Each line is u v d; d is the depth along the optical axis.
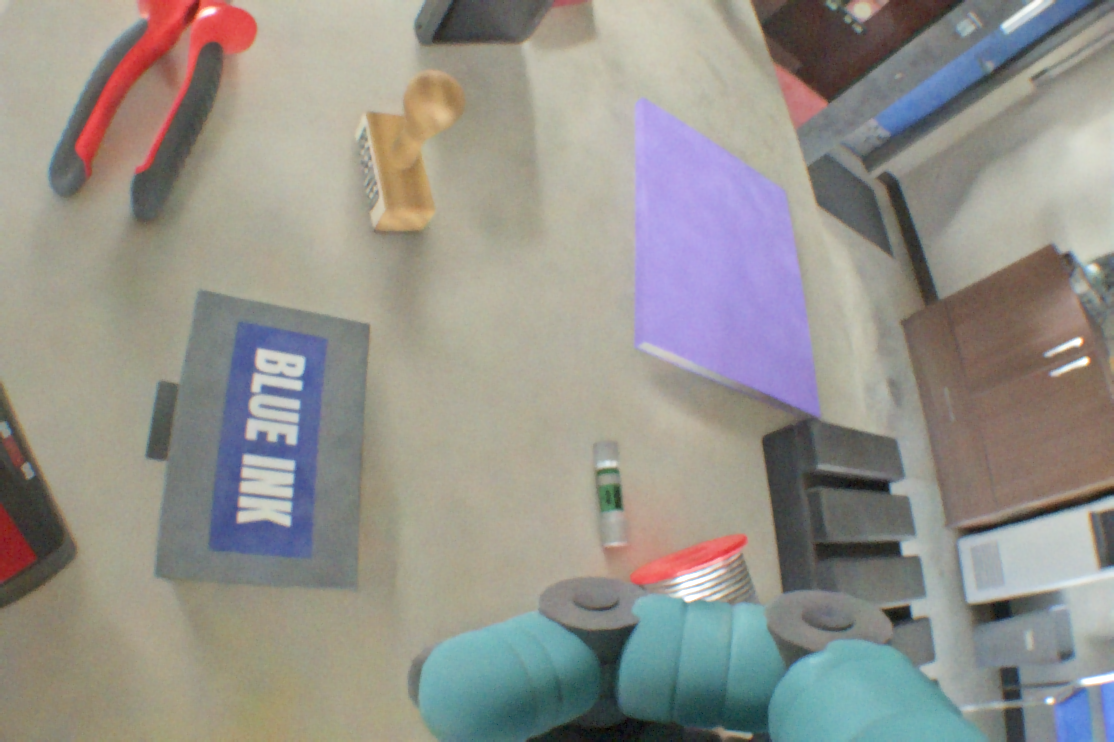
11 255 0.199
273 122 0.291
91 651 0.172
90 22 0.249
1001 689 2.393
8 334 0.191
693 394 0.384
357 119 0.322
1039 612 2.176
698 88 0.554
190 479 0.201
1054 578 2.134
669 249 0.410
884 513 0.385
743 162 0.521
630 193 0.428
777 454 0.387
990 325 2.577
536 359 0.328
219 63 0.260
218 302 0.229
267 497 0.214
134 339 0.220
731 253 0.451
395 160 0.292
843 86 2.187
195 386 0.213
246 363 0.228
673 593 0.271
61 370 0.199
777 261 0.485
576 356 0.344
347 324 0.258
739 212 0.481
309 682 0.210
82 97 0.217
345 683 0.217
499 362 0.314
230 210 0.262
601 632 0.070
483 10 0.368
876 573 0.357
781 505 0.376
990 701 2.342
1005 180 3.030
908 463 2.572
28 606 0.166
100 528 0.189
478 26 0.381
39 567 0.156
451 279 0.317
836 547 0.365
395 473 0.263
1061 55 2.666
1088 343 2.151
